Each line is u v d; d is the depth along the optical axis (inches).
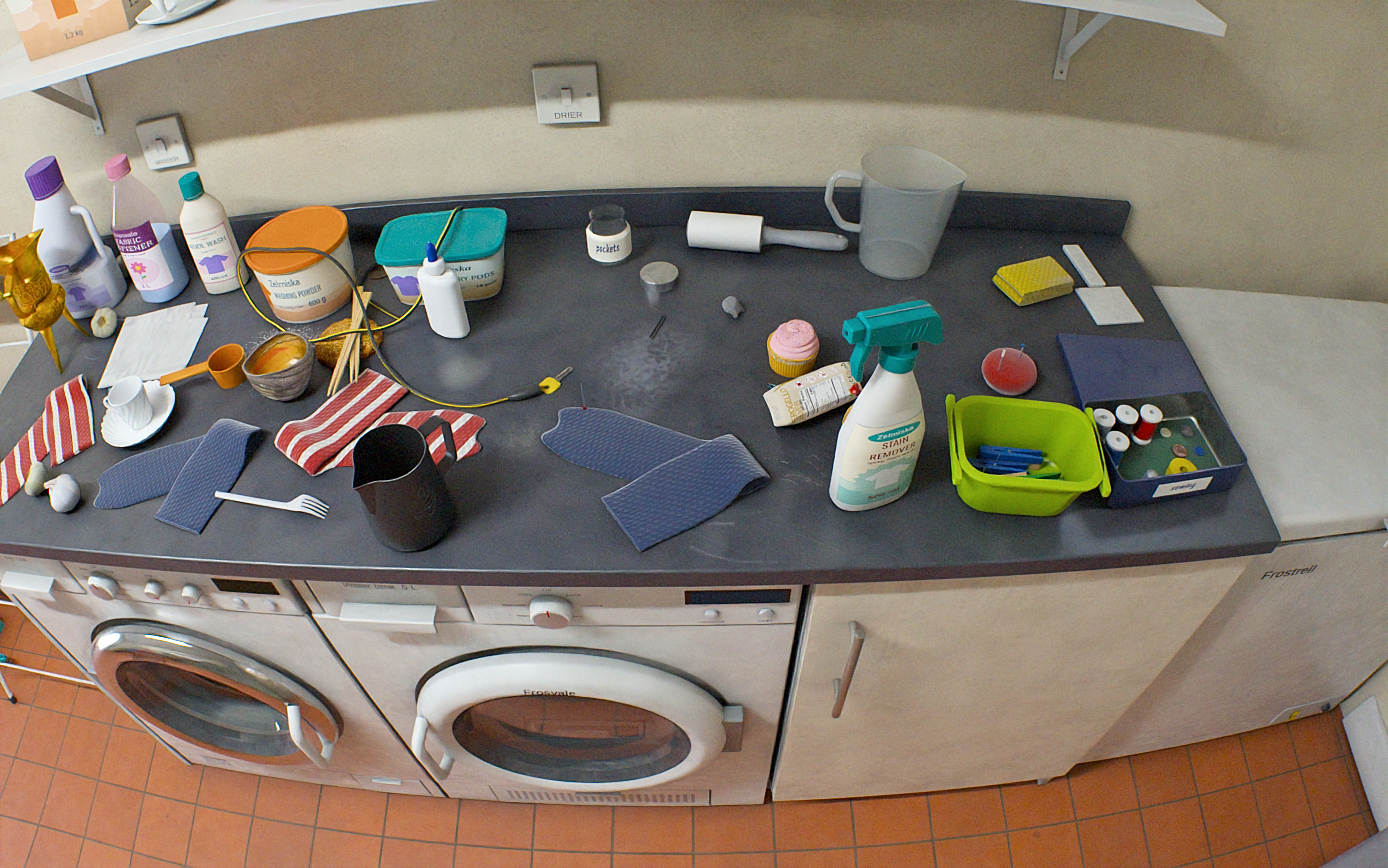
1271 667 49.78
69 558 33.63
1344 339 46.12
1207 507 34.66
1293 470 38.50
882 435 31.82
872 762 51.30
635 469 36.53
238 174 45.95
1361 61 38.78
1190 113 43.31
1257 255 50.70
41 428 38.42
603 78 43.08
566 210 48.47
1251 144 44.37
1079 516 34.60
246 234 48.51
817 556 33.55
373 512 31.96
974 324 43.26
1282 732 60.36
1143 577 36.10
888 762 51.46
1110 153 45.83
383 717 48.60
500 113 44.37
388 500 31.40
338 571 33.28
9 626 67.33
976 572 33.63
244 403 39.77
